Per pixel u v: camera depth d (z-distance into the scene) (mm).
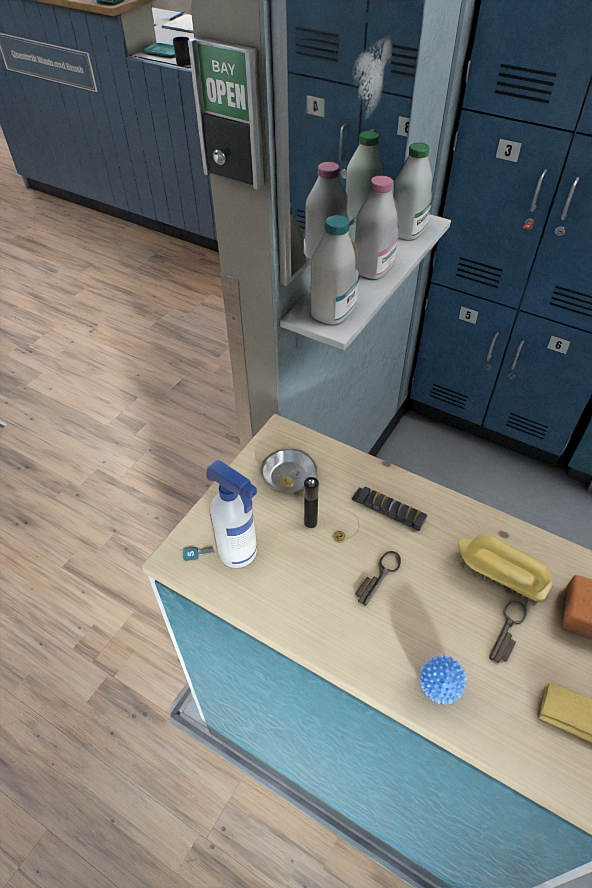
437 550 1099
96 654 1897
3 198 3803
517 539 1114
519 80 1552
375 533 1123
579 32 1426
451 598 1037
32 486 2327
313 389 1562
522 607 1026
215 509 975
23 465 2394
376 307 1277
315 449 1256
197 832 1587
